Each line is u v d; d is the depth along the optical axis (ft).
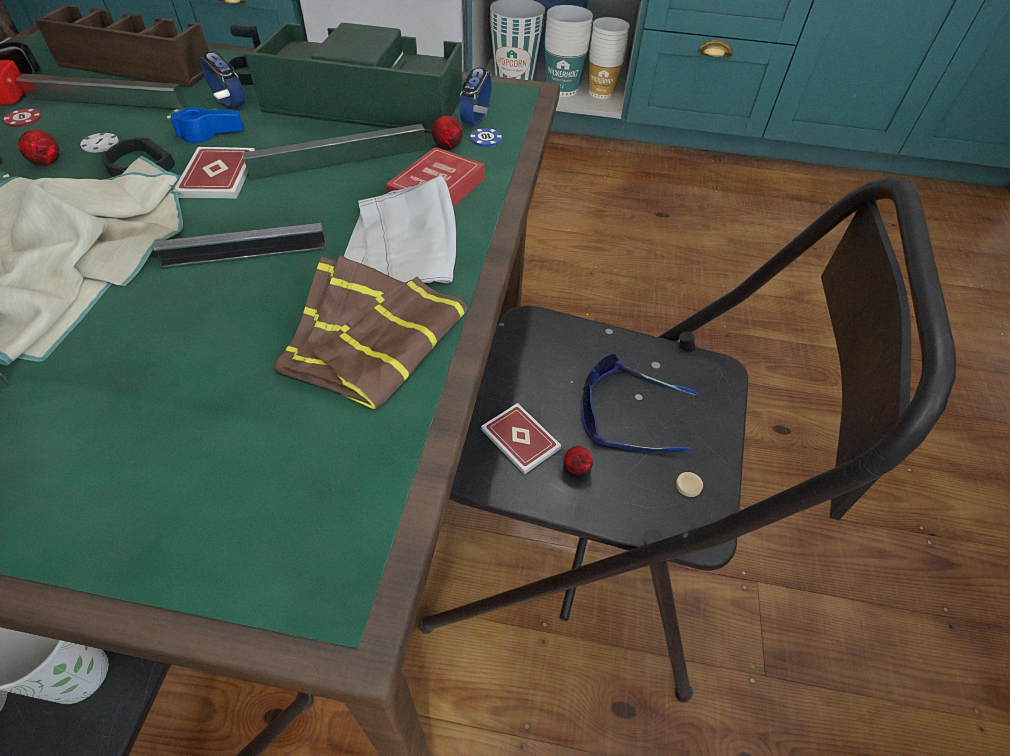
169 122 2.441
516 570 3.815
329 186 2.189
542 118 2.581
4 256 1.750
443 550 3.884
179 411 1.528
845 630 3.645
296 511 1.362
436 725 3.249
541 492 2.479
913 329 5.353
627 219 6.268
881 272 2.062
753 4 5.870
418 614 3.620
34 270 1.739
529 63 7.022
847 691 3.427
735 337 5.214
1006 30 5.662
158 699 3.284
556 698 3.353
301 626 1.202
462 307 1.721
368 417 1.535
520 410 2.707
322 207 2.105
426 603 3.664
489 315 1.798
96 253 1.806
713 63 6.322
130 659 2.021
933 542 4.036
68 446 1.451
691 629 3.618
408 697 1.962
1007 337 5.328
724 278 5.714
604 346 3.020
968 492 4.295
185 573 1.263
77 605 1.220
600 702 3.347
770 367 5.003
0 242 1.885
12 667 1.832
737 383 2.893
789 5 5.801
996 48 5.780
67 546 1.291
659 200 6.512
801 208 6.505
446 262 1.878
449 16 6.457
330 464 1.443
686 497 2.487
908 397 1.639
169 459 1.437
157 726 3.202
